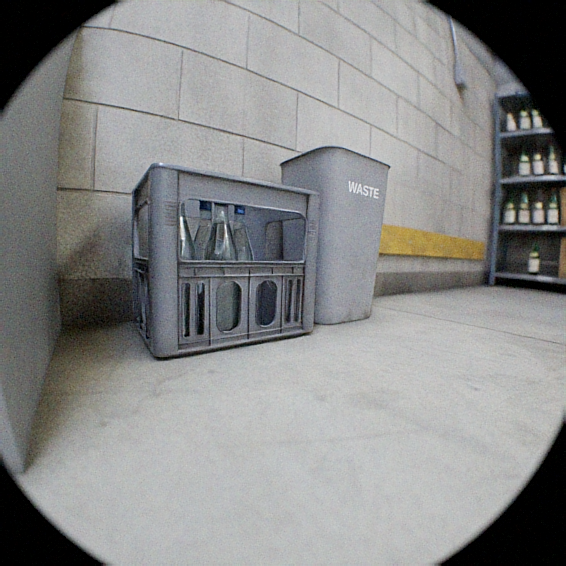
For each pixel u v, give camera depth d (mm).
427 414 360
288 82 988
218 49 827
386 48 1283
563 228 1779
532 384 429
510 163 2324
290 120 1014
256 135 944
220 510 212
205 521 200
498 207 2190
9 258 258
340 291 829
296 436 316
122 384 418
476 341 689
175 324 518
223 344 579
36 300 393
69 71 613
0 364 209
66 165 653
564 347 614
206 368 496
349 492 234
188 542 180
